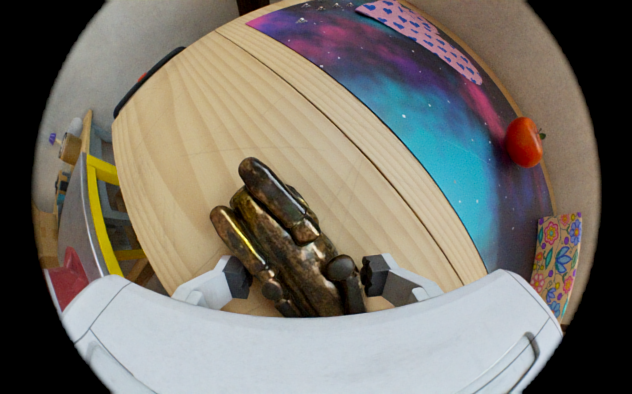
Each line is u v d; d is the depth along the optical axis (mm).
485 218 122
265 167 76
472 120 139
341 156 124
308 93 131
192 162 118
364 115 130
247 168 75
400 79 139
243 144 122
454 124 135
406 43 152
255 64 135
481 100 148
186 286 61
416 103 135
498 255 117
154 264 103
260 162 77
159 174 115
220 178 117
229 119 124
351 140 127
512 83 153
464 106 141
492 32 112
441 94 140
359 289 75
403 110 132
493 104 151
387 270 82
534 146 87
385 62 141
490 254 117
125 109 123
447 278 114
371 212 119
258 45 140
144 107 124
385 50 145
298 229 75
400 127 129
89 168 125
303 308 79
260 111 127
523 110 163
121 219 330
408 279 72
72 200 91
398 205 121
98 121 310
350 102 132
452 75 149
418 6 192
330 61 137
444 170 126
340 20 152
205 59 135
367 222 118
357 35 147
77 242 84
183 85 129
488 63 175
